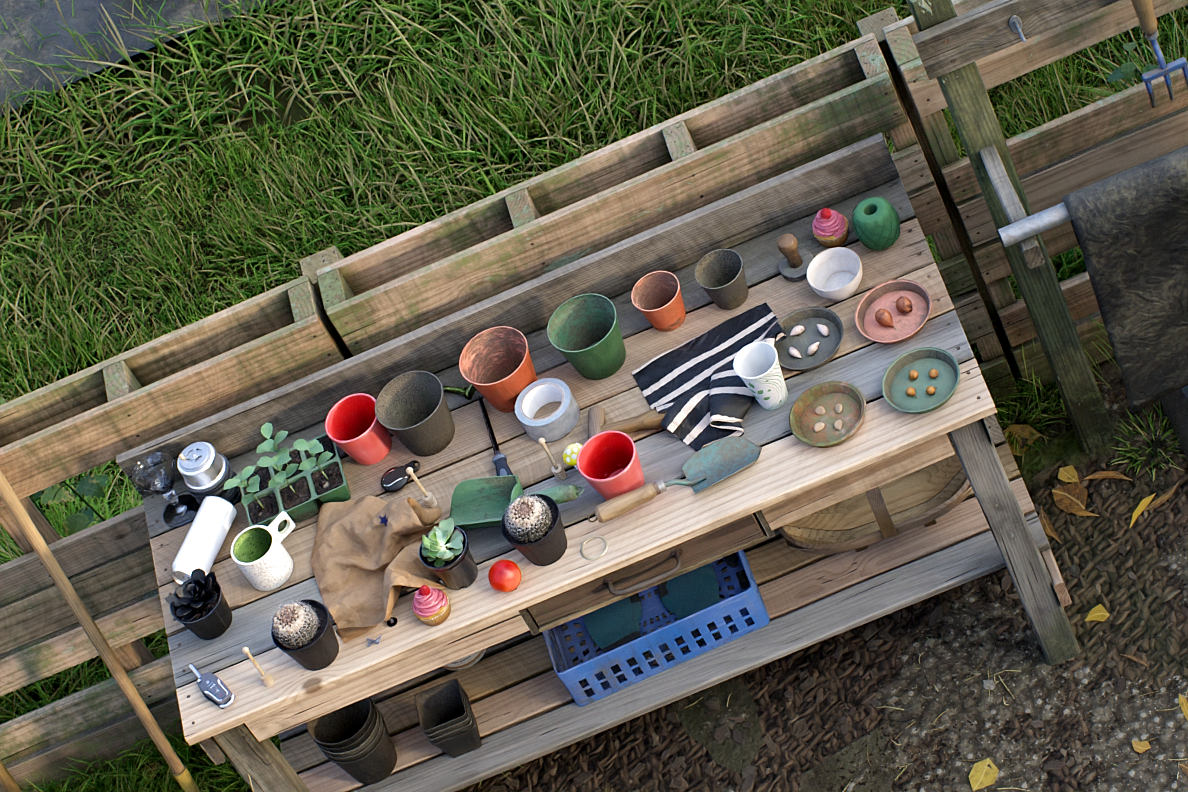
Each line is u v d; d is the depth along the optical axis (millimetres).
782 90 6256
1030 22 5829
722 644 6401
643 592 6538
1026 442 6777
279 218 7812
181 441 6298
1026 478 6729
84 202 8161
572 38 7880
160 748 6677
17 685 6790
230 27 8377
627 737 6676
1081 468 6698
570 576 5920
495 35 7974
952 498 6296
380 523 6053
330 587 6076
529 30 7945
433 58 8062
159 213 8051
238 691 6016
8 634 6676
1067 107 6853
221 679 6046
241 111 8166
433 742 6393
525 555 5929
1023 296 6358
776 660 6667
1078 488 6666
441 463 6178
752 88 6242
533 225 6211
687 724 6647
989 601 6581
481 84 7923
